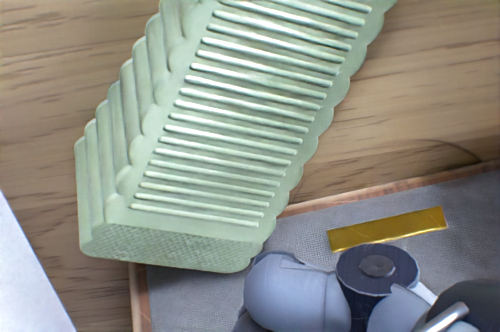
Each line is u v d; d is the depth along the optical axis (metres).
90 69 0.250
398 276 0.160
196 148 0.240
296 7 0.223
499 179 0.293
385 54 0.262
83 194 0.263
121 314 0.370
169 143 0.237
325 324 0.162
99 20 0.236
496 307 0.119
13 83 0.250
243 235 0.265
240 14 0.220
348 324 0.162
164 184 0.245
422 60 0.267
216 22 0.220
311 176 0.308
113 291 0.353
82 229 0.257
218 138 0.240
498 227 0.284
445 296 0.130
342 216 0.296
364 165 0.307
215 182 0.250
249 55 0.228
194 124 0.236
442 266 0.281
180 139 0.238
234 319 0.285
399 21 0.252
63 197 0.298
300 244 0.294
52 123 0.267
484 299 0.122
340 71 0.239
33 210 0.301
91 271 0.339
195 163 0.244
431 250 0.284
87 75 0.252
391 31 0.255
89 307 0.361
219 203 0.255
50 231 0.313
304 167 0.303
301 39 0.229
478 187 0.293
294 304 0.161
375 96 0.277
